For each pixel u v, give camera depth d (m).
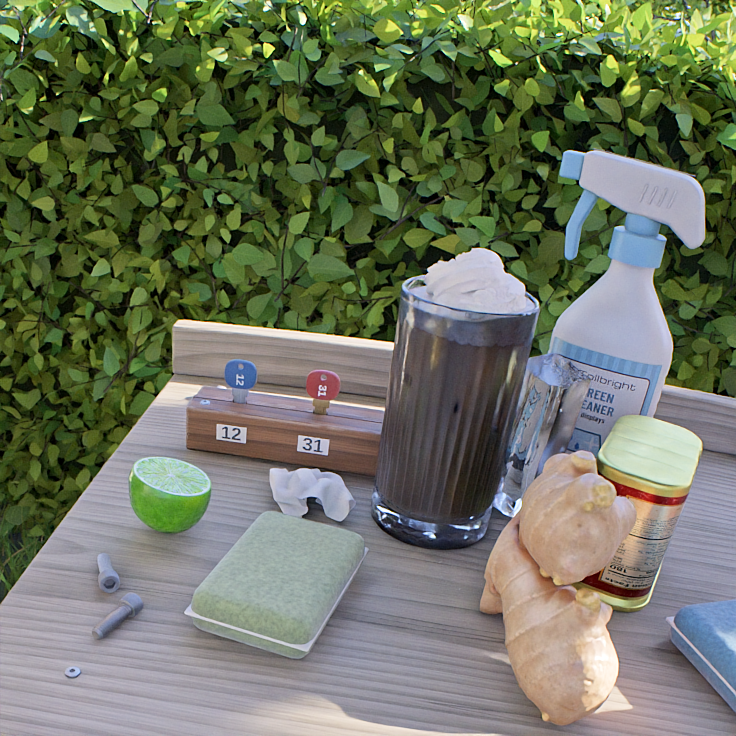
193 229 1.345
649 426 0.465
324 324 1.378
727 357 1.307
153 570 0.476
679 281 1.261
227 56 1.198
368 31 1.162
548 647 0.367
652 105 1.118
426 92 1.259
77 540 0.500
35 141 1.317
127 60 1.259
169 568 0.478
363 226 1.325
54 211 1.406
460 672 0.413
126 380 1.603
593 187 0.458
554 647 0.366
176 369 0.711
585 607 0.358
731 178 1.168
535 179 1.298
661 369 0.493
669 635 0.442
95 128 1.315
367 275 1.390
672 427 0.466
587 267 1.237
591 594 0.356
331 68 1.156
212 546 0.498
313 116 1.226
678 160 1.214
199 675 0.407
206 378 0.709
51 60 1.194
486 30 1.131
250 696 0.396
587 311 0.498
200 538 0.504
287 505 0.527
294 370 0.687
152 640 0.427
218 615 0.416
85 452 1.768
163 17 1.220
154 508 0.473
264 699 0.395
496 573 0.409
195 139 1.357
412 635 0.436
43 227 1.450
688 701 0.400
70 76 1.257
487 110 1.253
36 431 1.709
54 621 0.437
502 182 1.255
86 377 1.570
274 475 0.531
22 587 0.461
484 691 0.402
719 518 0.551
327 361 0.675
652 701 0.399
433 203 1.322
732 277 1.236
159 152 1.380
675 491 0.408
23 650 0.418
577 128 1.231
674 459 0.431
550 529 0.354
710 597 0.473
